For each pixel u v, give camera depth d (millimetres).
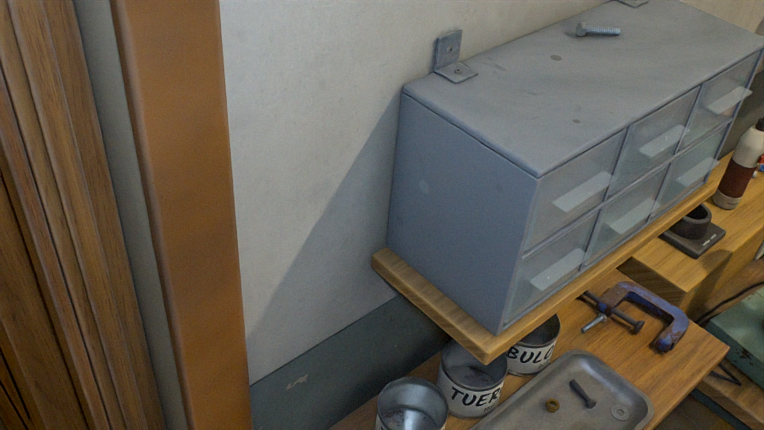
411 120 667
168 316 604
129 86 458
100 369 683
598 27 752
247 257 645
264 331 724
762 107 1500
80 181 550
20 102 491
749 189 1401
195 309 610
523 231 612
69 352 657
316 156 635
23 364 733
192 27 461
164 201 523
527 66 698
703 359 1060
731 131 1439
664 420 1646
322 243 710
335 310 793
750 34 789
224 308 636
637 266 1235
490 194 625
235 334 667
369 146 678
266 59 538
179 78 475
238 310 651
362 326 849
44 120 503
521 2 718
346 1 560
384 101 657
